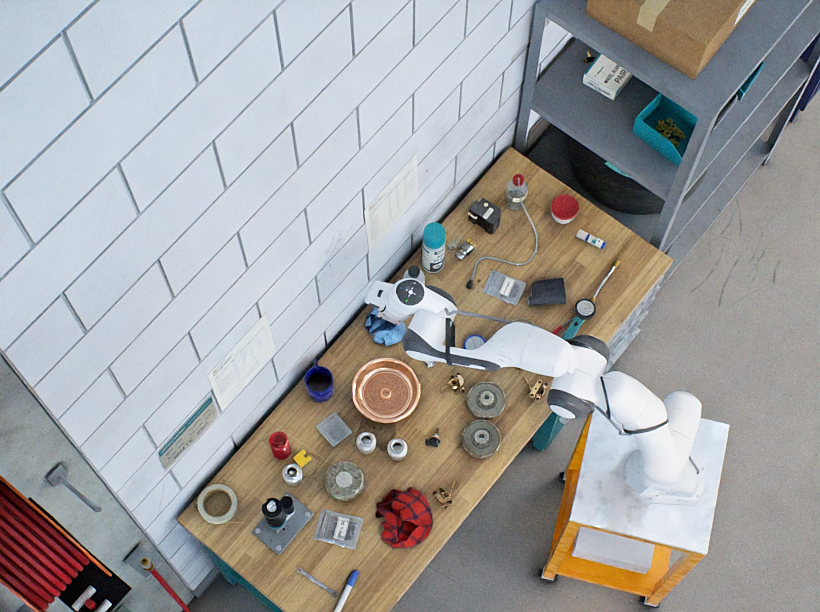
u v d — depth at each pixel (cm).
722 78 351.4
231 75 245.2
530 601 460.5
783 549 467.3
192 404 337.2
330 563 375.3
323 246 344.4
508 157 424.0
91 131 217.5
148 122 230.9
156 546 389.1
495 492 474.9
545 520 471.1
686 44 341.0
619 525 378.2
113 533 350.7
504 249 411.9
